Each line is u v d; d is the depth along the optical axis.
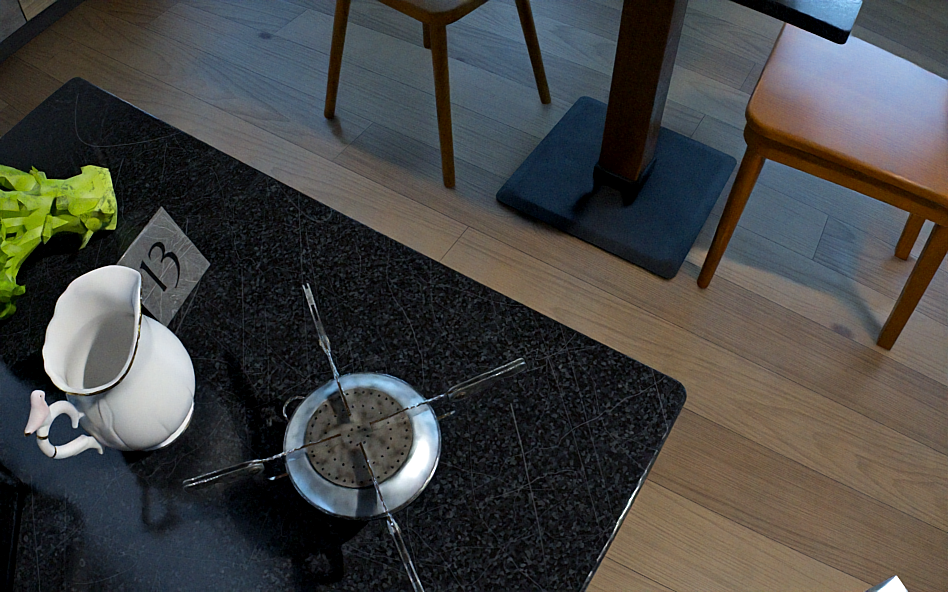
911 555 1.136
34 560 0.349
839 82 1.184
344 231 0.524
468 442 0.433
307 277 0.497
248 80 1.767
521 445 0.435
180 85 1.747
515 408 0.450
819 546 1.145
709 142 1.729
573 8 2.047
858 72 1.211
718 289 1.461
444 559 0.388
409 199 1.546
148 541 0.371
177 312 0.470
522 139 1.683
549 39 1.939
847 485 1.216
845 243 1.567
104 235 0.505
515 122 1.718
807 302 1.458
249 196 0.539
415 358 0.466
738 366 1.354
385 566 0.382
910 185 1.050
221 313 0.473
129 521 0.377
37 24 1.881
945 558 1.132
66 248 0.495
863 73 1.211
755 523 1.167
